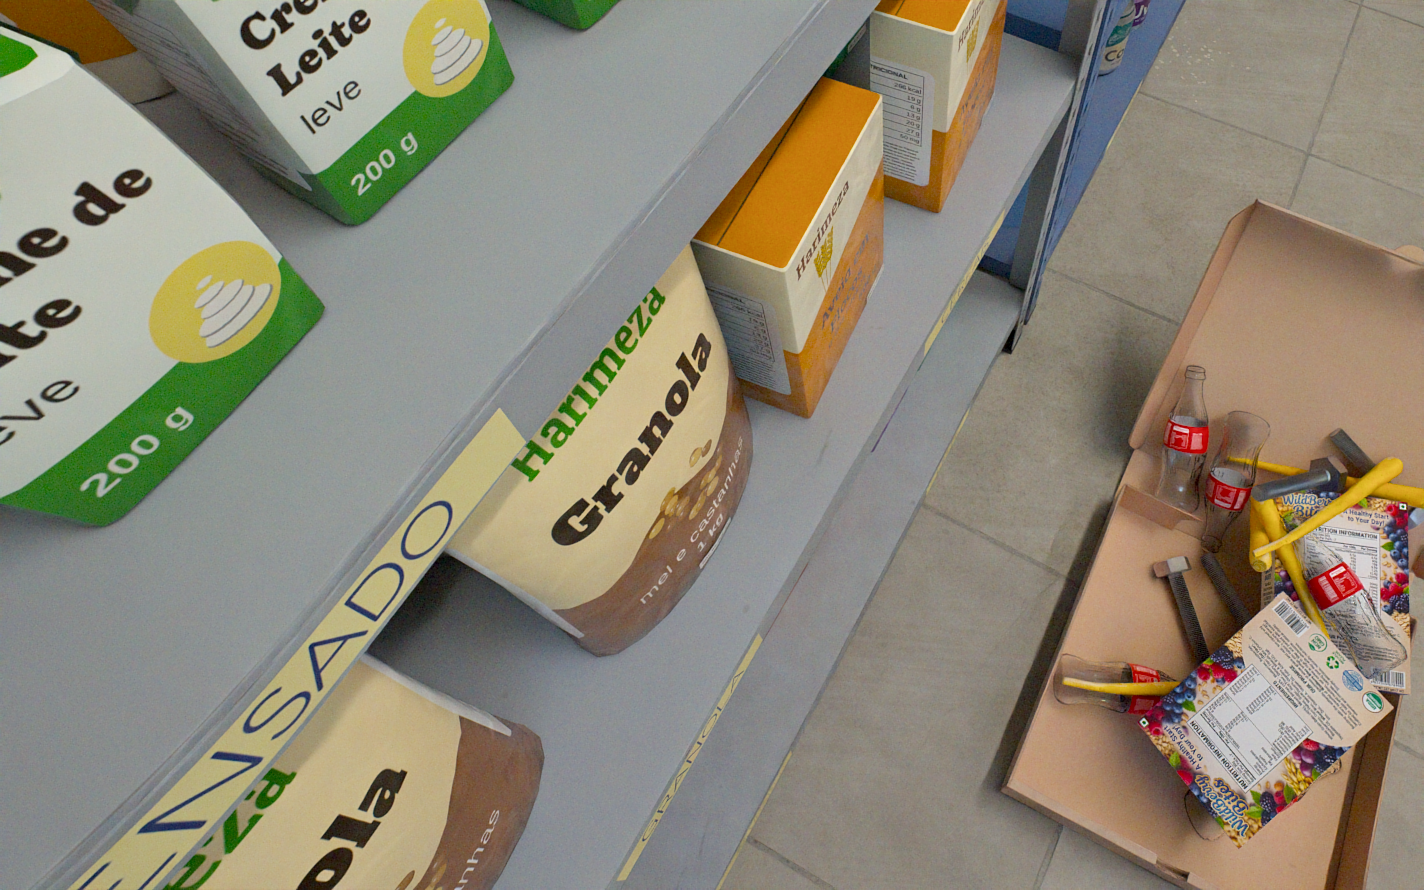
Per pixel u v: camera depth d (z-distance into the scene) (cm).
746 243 49.9
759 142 30.0
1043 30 88.1
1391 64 160.1
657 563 51.2
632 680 55.8
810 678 93.3
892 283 71.5
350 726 34.8
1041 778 99.4
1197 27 163.7
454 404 22.0
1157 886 94.5
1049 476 118.1
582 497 42.3
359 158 23.4
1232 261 106.5
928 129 67.2
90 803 17.7
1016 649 106.8
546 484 40.0
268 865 33.3
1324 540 101.3
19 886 17.2
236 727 18.9
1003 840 96.5
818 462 63.5
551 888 49.9
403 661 55.9
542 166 25.9
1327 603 95.3
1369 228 140.7
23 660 18.9
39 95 15.9
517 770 48.6
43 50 16.1
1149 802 98.4
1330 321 104.7
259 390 22.0
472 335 23.0
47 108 16.0
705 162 27.3
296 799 33.4
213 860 31.6
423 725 39.3
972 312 116.9
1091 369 126.5
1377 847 96.8
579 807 52.1
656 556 50.6
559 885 50.0
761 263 49.3
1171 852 95.9
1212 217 141.1
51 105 16.0
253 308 20.9
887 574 110.9
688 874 84.0
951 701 103.6
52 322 17.3
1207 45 161.3
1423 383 103.1
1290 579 100.2
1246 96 155.0
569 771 53.1
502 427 23.3
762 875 94.2
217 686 18.5
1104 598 109.8
